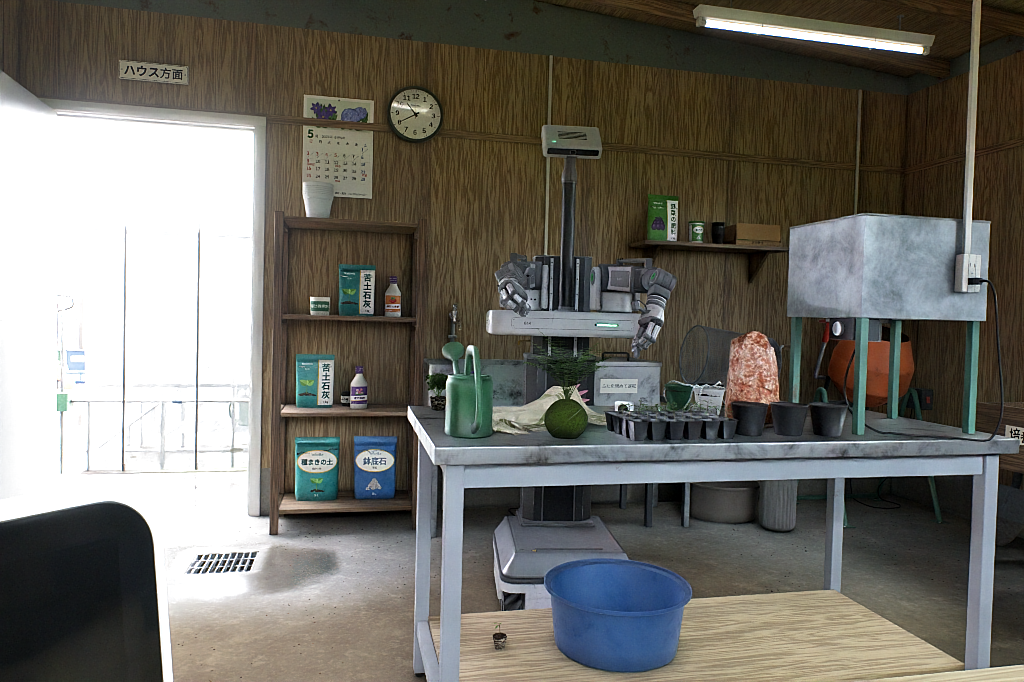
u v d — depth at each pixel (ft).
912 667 6.260
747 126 14.372
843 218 6.256
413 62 12.884
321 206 11.847
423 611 7.086
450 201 13.113
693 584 9.803
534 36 13.356
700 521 12.913
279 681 6.947
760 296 14.560
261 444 12.526
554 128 9.014
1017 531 11.681
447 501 5.142
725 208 14.325
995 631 8.538
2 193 9.727
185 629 8.017
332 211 12.660
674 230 13.559
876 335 6.222
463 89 13.098
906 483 14.980
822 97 14.722
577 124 13.594
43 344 11.269
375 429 12.905
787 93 14.543
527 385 9.408
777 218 14.586
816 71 14.672
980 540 6.206
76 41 11.687
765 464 5.731
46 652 0.810
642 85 13.855
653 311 7.163
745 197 14.414
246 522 12.117
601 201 13.749
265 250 12.435
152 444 18.748
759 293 14.553
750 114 14.378
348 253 12.700
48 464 11.574
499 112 13.258
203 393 30.204
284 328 12.409
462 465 5.157
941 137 14.268
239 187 16.500
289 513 11.533
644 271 7.720
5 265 9.862
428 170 12.990
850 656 6.437
